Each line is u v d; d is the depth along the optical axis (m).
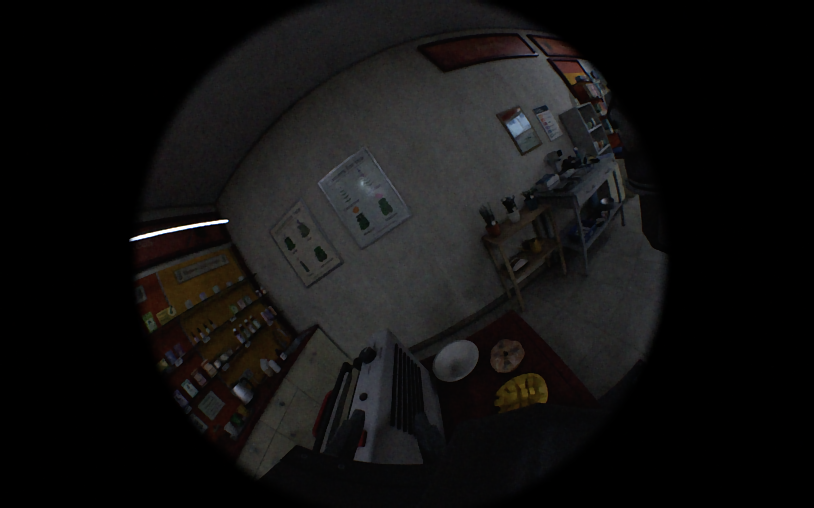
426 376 0.359
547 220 1.381
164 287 0.506
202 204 1.157
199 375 0.450
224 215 1.404
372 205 1.384
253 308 1.399
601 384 0.347
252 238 1.473
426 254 1.490
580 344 0.665
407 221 1.423
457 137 1.233
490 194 1.348
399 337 1.715
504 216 1.392
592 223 0.975
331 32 0.535
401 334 1.704
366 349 0.286
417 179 1.336
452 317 1.647
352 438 0.079
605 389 0.302
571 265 1.244
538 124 1.126
